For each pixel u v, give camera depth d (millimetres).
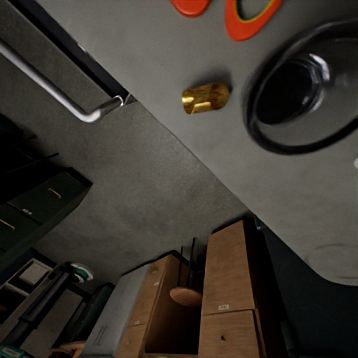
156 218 1674
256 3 104
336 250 186
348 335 530
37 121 1394
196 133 155
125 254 2222
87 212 1921
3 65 1204
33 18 353
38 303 2327
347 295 584
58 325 2950
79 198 1583
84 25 132
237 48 116
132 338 1326
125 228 1901
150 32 124
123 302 1846
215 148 158
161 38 124
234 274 1004
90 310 2503
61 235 2381
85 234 2202
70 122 1318
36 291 2997
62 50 358
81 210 1929
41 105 1301
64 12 131
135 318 1471
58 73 1133
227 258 1133
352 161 136
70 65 1085
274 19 106
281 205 173
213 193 1342
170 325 1394
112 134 1282
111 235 2056
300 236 188
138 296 1686
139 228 1835
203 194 1372
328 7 99
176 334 1388
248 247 1096
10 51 319
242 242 1130
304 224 179
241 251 1083
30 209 1164
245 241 1121
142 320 1378
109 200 1708
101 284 3009
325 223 172
